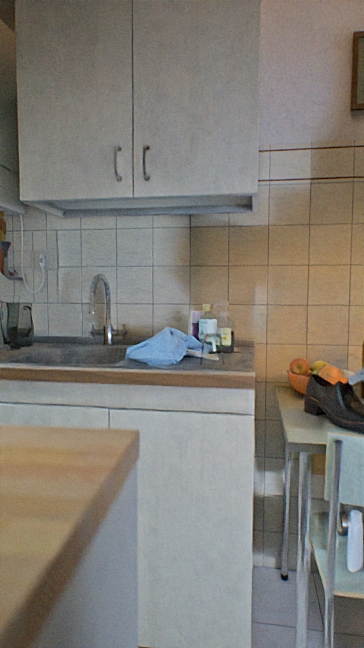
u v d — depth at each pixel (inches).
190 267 67.62
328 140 63.24
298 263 64.89
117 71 54.20
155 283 68.67
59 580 12.10
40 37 55.50
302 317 65.36
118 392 47.64
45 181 56.76
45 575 11.18
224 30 51.77
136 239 68.67
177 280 68.06
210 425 45.46
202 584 46.85
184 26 52.49
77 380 46.65
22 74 56.24
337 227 63.63
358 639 54.80
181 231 67.41
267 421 67.33
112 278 69.77
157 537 47.31
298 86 63.38
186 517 46.61
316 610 59.75
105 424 47.36
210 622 47.01
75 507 14.41
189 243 67.34
